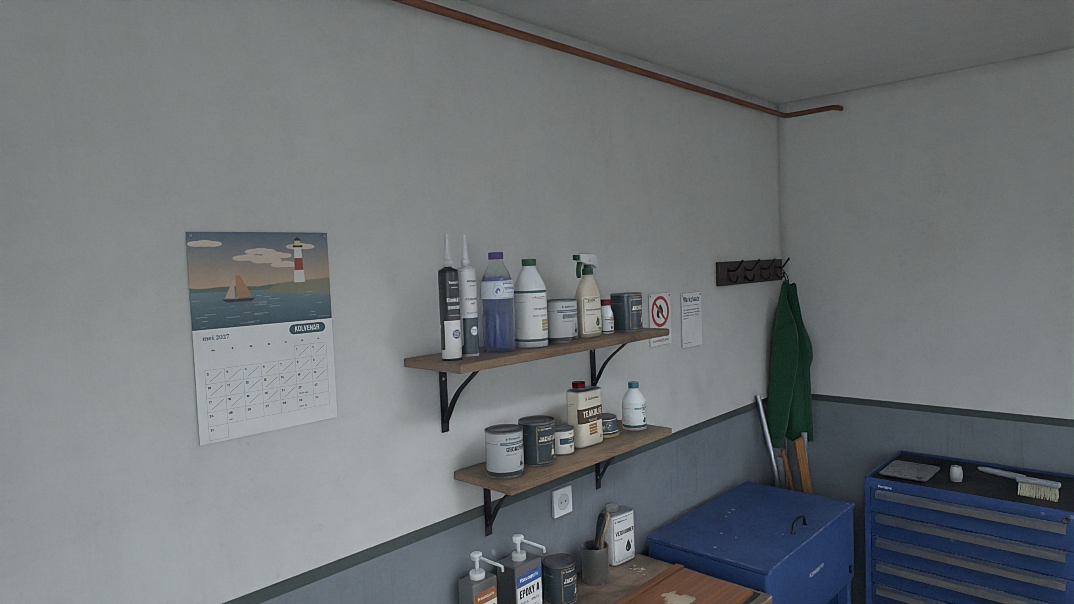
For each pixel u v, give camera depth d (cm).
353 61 160.7
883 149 297.7
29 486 116.3
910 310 294.7
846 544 261.8
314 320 153.6
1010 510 235.2
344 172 159.3
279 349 147.7
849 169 307.7
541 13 196.0
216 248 137.9
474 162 188.3
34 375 116.7
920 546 255.4
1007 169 267.9
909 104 289.6
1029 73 261.1
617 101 235.2
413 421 174.2
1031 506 231.1
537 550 207.9
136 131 127.7
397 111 169.8
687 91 268.0
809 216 321.3
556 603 199.6
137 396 128.2
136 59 127.6
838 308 315.1
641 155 245.8
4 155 113.5
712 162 282.6
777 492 281.9
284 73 148.5
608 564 214.2
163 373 131.4
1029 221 264.2
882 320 302.6
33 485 116.7
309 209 153.0
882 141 297.7
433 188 178.1
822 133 314.7
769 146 321.0
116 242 125.5
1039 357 265.0
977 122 273.6
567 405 203.0
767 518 254.5
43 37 117.2
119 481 126.2
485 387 192.0
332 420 157.6
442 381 180.2
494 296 173.5
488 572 185.3
